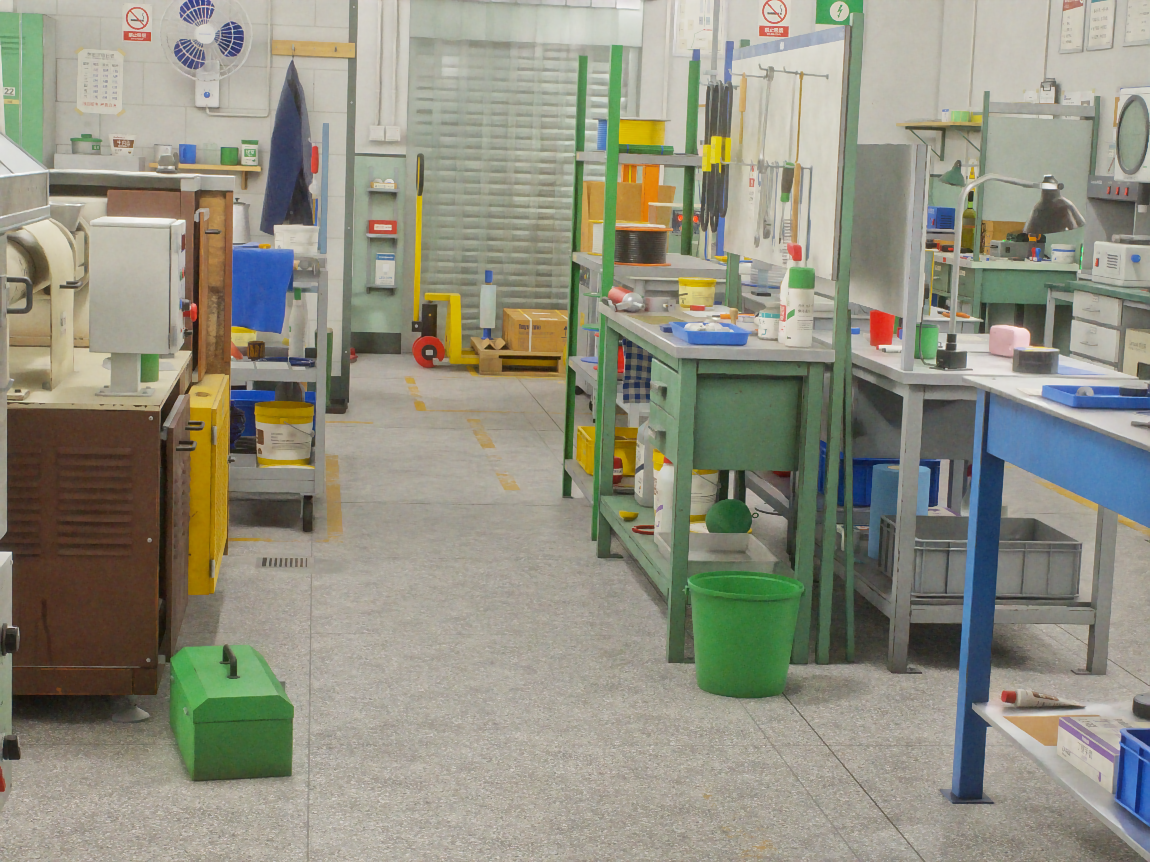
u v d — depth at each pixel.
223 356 5.778
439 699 4.741
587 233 10.086
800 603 5.177
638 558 5.659
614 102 6.540
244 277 6.447
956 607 5.151
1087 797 3.512
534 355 11.502
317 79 9.824
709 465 5.144
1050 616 5.168
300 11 9.770
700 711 4.723
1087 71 10.193
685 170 7.460
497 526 6.929
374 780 4.121
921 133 12.660
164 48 9.718
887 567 5.434
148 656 4.407
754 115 5.994
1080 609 5.182
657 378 5.413
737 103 6.240
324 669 4.971
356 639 5.283
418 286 11.754
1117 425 3.385
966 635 4.101
